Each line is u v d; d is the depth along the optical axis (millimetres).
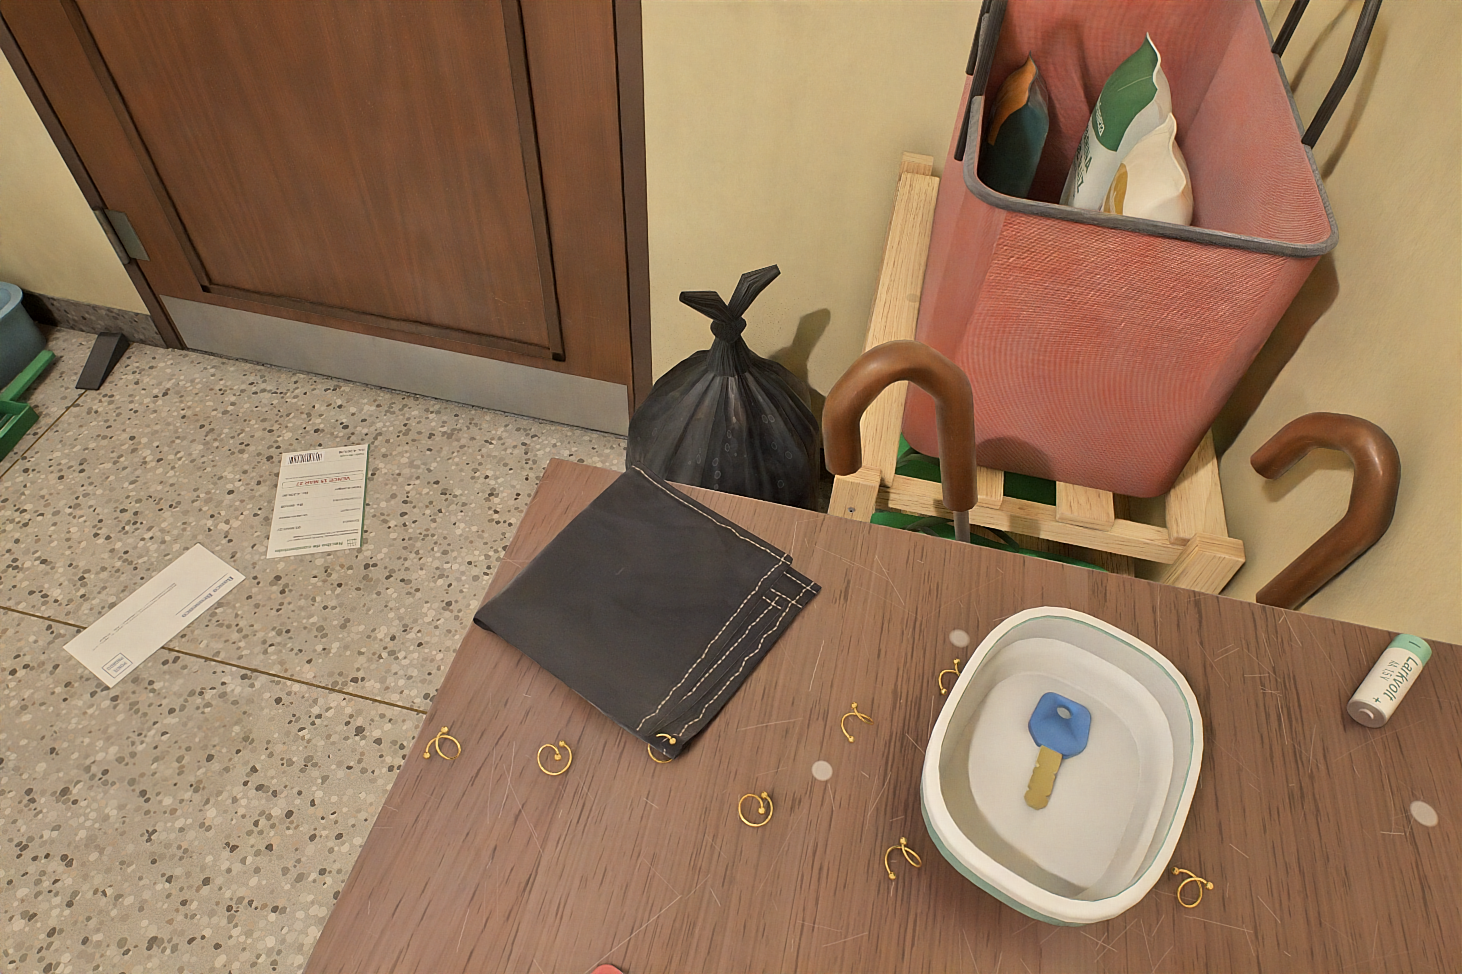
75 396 1577
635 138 1123
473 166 1212
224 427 1544
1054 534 733
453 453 1526
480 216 1272
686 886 334
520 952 318
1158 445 678
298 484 1470
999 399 680
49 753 1173
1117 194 736
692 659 389
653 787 358
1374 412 564
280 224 1371
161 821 1124
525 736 369
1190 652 406
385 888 330
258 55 1161
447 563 1384
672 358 1390
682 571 418
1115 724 376
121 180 1379
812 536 439
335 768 1175
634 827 347
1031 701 381
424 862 336
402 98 1159
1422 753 379
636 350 1393
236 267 1464
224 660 1267
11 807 1128
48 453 1493
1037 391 666
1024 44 862
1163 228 547
